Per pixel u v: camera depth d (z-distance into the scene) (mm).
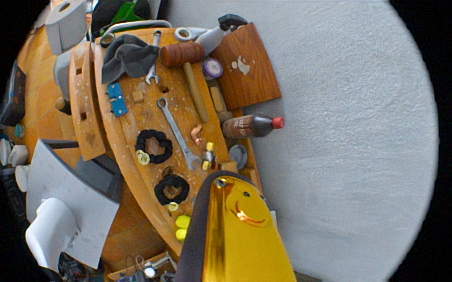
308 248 492
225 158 484
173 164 375
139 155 294
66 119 625
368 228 213
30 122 309
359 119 233
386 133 165
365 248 199
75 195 231
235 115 556
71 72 183
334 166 336
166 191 359
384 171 181
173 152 377
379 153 194
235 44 419
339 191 331
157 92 348
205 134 439
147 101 333
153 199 341
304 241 508
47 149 174
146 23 381
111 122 276
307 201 456
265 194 648
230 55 449
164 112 354
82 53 193
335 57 224
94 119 247
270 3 267
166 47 293
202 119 413
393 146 147
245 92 474
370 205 223
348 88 234
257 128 380
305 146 408
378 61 122
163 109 352
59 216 143
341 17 140
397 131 129
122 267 748
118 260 750
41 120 423
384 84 134
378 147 195
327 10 158
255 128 383
